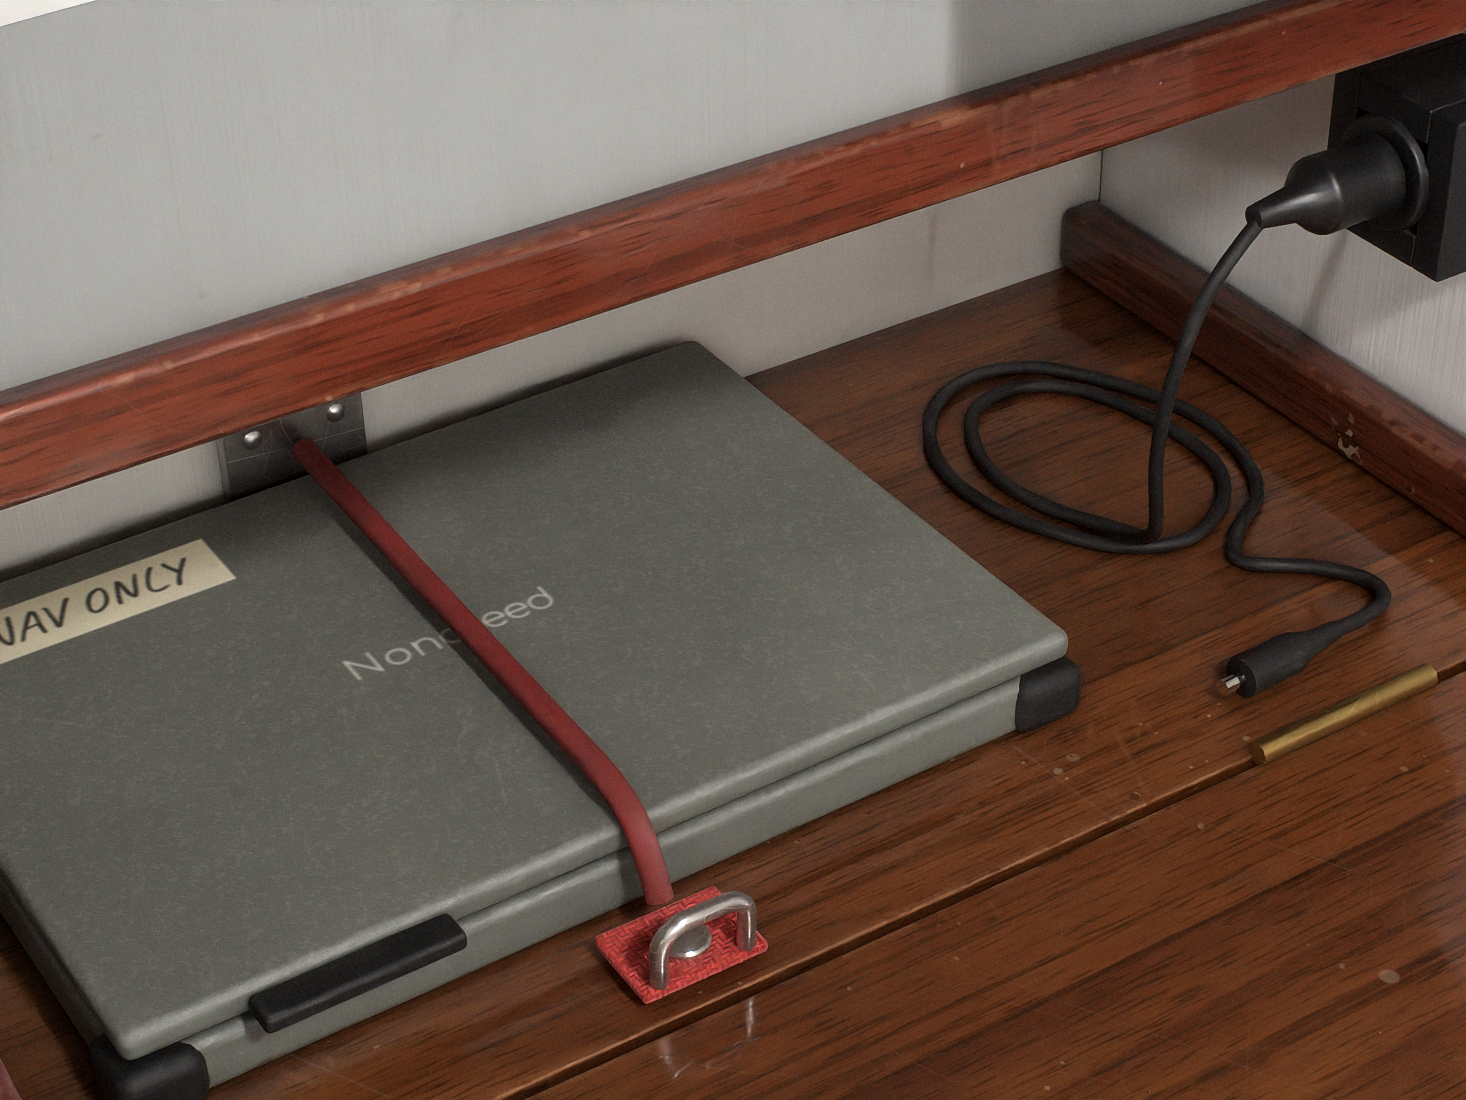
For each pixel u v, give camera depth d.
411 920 0.766
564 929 0.801
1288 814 0.839
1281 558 0.937
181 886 0.776
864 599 0.878
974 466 0.994
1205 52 0.706
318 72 0.583
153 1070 0.737
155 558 0.904
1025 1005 0.776
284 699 0.843
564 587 0.887
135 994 0.742
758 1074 0.757
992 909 0.808
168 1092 0.740
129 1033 0.731
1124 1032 0.767
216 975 0.748
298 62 0.579
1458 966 0.785
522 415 0.969
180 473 0.932
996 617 0.869
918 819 0.841
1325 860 0.822
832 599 0.879
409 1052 0.766
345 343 0.610
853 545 0.902
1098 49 0.698
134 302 0.586
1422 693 0.884
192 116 0.572
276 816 0.800
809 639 0.862
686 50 0.630
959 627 0.866
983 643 0.859
